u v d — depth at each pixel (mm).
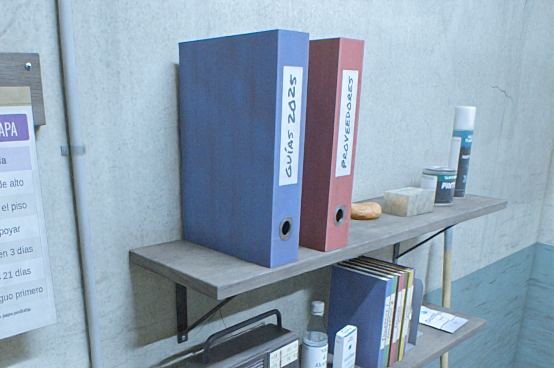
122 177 906
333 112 852
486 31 1654
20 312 796
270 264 837
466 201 1390
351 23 1205
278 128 771
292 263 867
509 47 1796
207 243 957
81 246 873
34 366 885
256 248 854
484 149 1849
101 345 964
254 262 866
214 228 931
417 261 1717
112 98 858
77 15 785
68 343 917
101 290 934
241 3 983
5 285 770
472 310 2146
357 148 1342
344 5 1174
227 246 913
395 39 1334
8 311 783
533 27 1895
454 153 1390
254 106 790
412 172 1554
